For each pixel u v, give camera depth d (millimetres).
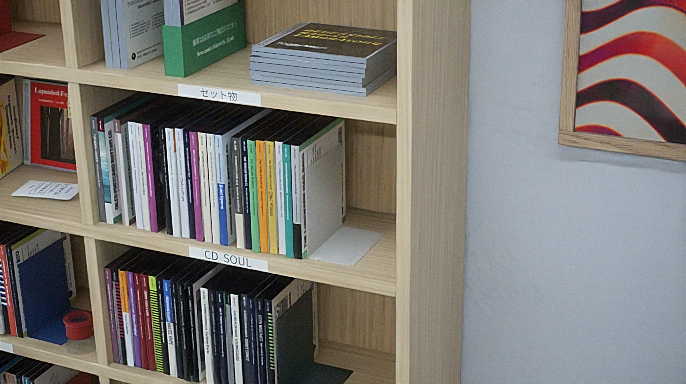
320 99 1285
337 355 1590
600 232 1418
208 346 1496
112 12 1386
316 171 1380
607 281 1437
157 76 1378
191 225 1441
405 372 1361
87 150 1457
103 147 1455
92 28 1430
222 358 1493
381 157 1494
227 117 1435
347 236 1447
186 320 1496
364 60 1276
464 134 1422
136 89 1385
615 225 1407
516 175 1439
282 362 1478
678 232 1376
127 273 1514
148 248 1463
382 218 1501
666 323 1423
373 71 1302
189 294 1481
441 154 1351
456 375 1543
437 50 1287
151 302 1515
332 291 1600
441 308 1438
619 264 1423
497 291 1508
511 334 1521
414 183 1279
